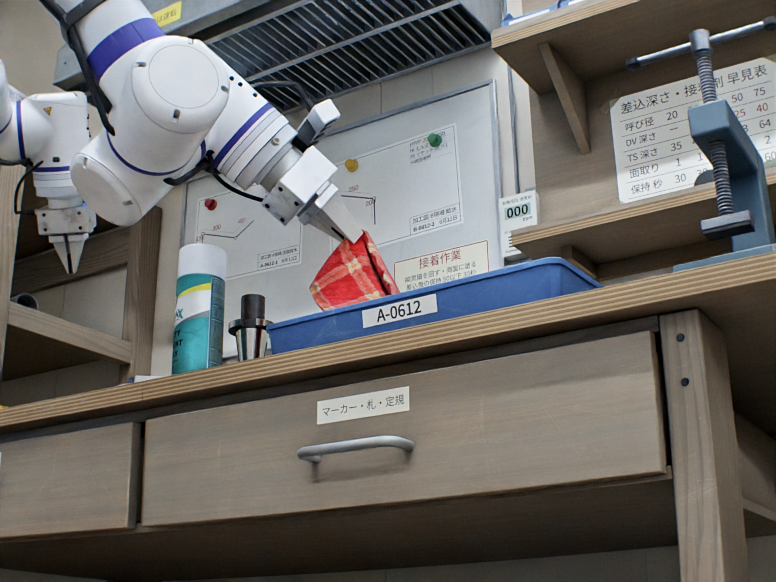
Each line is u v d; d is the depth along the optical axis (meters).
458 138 1.955
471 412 0.972
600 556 1.587
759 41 1.668
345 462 1.032
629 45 1.718
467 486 0.952
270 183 1.225
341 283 1.213
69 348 2.081
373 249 1.242
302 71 2.104
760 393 1.209
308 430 1.068
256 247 2.157
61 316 2.459
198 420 1.155
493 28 1.944
